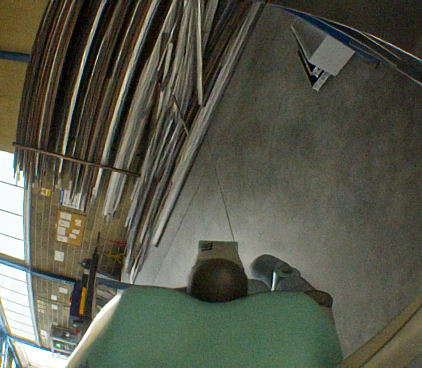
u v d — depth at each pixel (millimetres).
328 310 113
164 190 4967
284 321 60
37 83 4677
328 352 56
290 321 60
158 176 4967
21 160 5493
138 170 6596
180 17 4001
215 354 54
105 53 4602
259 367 50
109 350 55
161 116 4619
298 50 1976
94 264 3937
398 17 296
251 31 3103
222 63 3734
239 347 55
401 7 288
